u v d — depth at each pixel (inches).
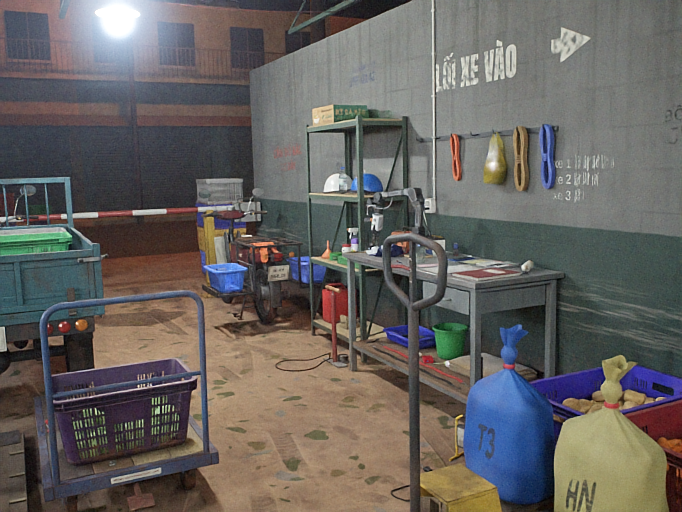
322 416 153.28
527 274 138.99
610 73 126.96
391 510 110.69
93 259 147.78
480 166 164.28
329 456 131.98
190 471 115.19
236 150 858.31
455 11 168.07
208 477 124.30
